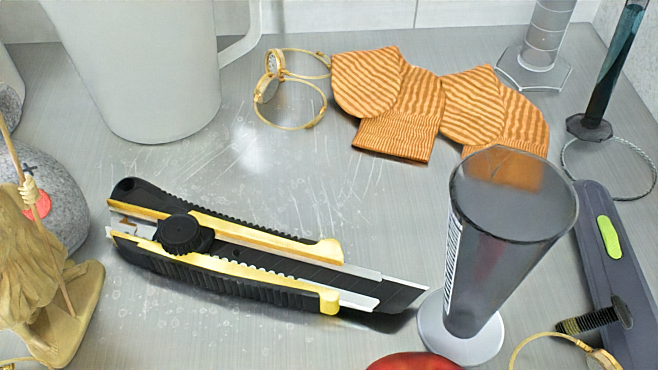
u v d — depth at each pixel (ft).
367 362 1.040
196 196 1.304
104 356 1.047
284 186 1.325
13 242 0.878
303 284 1.074
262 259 1.137
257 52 1.674
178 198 1.216
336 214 1.270
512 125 1.444
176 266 1.113
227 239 1.166
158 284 1.149
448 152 1.399
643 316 1.041
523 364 1.037
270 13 1.695
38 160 1.165
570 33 1.741
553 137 1.435
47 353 1.018
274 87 1.500
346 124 1.467
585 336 1.074
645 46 1.526
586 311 1.109
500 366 1.035
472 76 1.522
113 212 1.234
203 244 1.133
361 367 1.033
